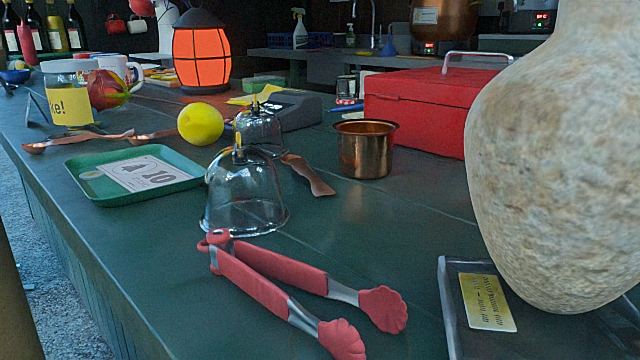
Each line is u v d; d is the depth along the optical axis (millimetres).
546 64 178
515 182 178
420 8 2159
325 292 257
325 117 777
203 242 307
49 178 491
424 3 2139
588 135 156
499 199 189
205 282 288
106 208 408
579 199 164
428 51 2200
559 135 161
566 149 160
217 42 1032
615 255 172
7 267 764
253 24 3189
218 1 2874
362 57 2343
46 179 488
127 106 919
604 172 156
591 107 158
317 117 711
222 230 294
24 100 1019
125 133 661
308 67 2840
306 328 224
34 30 2210
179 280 291
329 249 327
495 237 205
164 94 1065
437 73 616
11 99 1037
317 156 552
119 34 2607
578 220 168
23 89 1200
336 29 3278
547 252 183
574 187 163
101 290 339
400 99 571
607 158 154
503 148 179
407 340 233
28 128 736
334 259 314
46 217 1981
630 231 165
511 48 2000
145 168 505
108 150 597
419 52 2244
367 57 2316
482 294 239
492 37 2049
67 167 484
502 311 225
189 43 1010
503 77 195
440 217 377
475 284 248
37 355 842
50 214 471
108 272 303
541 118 166
